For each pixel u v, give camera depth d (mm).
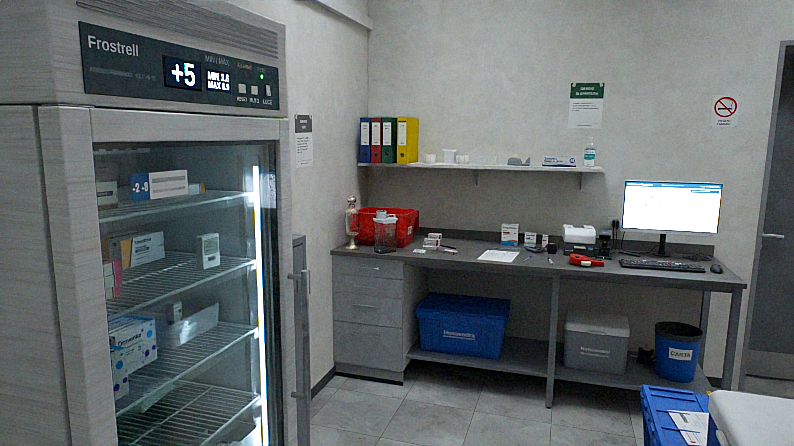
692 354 3122
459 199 3881
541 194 3696
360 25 3716
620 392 3456
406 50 3831
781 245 3512
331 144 3411
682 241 3466
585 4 3425
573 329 3303
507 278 3862
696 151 3360
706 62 3268
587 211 3619
